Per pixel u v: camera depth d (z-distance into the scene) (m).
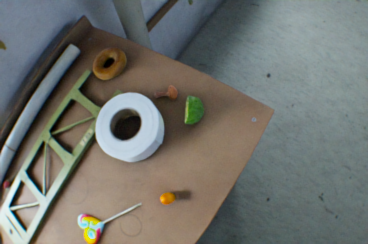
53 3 0.560
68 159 0.513
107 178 0.503
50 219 0.484
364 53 1.448
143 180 0.492
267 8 1.687
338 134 1.289
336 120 1.321
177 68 0.571
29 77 0.630
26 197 0.511
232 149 0.490
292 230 1.150
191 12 1.410
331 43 1.512
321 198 1.182
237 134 0.499
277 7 1.682
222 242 1.190
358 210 1.103
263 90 1.456
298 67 1.478
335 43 1.508
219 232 1.212
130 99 0.500
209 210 0.454
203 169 0.484
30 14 0.507
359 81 1.380
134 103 0.496
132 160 0.489
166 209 0.466
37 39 0.584
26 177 0.512
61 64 0.585
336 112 1.337
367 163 1.189
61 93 0.600
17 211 0.500
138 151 0.459
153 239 0.447
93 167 0.516
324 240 1.088
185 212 0.459
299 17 1.625
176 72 0.568
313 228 1.130
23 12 0.479
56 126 0.567
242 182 1.291
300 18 1.620
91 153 0.528
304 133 1.329
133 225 0.462
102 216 0.475
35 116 0.580
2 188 0.530
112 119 0.495
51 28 0.612
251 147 0.486
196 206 0.461
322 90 1.401
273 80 1.470
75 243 0.458
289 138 1.333
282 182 1.256
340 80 1.405
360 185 1.154
